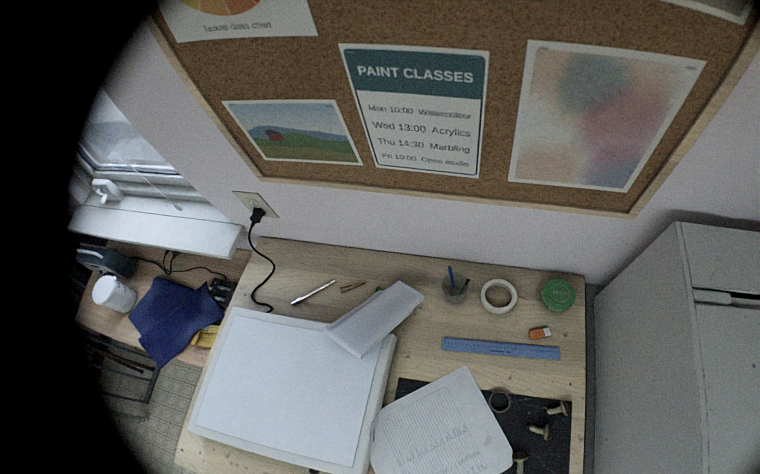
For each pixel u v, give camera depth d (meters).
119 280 1.158
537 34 0.382
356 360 0.821
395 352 0.891
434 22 0.387
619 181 0.589
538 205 0.682
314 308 0.955
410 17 0.384
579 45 0.384
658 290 0.635
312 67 0.465
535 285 0.974
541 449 0.769
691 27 0.336
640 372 0.655
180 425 1.534
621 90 0.429
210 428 0.739
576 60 0.403
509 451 0.764
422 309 0.947
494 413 0.812
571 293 0.908
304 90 0.506
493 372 0.862
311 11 0.388
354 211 0.852
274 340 0.847
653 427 0.565
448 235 0.895
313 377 0.802
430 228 0.874
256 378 0.800
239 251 1.210
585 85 0.432
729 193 0.584
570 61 0.405
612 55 0.388
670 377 0.545
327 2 0.376
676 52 0.367
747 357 0.482
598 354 0.906
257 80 0.496
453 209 0.777
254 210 0.894
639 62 0.388
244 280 1.001
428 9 0.373
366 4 0.375
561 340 0.897
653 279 0.662
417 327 0.923
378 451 0.771
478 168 0.615
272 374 0.805
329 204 0.839
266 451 0.721
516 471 0.748
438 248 0.975
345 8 0.381
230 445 0.726
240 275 1.162
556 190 0.640
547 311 0.936
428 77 0.458
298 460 0.713
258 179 0.779
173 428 1.524
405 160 0.624
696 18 0.325
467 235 0.879
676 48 0.363
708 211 0.641
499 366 0.868
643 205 0.630
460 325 0.923
